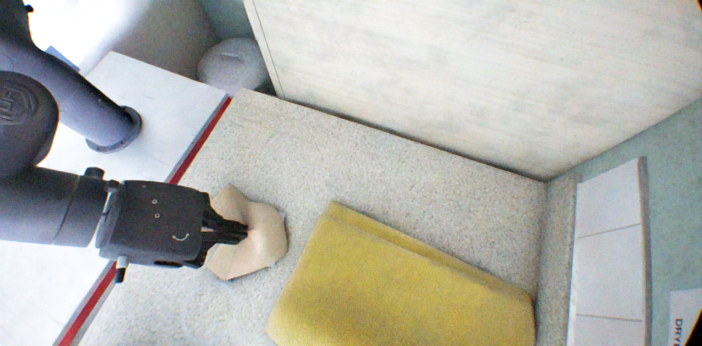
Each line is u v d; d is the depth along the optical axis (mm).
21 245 549
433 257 424
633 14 242
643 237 290
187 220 361
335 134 534
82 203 279
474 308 387
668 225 274
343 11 356
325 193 488
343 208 460
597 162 405
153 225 328
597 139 380
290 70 508
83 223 278
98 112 557
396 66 405
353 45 400
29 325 489
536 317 395
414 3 312
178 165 620
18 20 421
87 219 280
